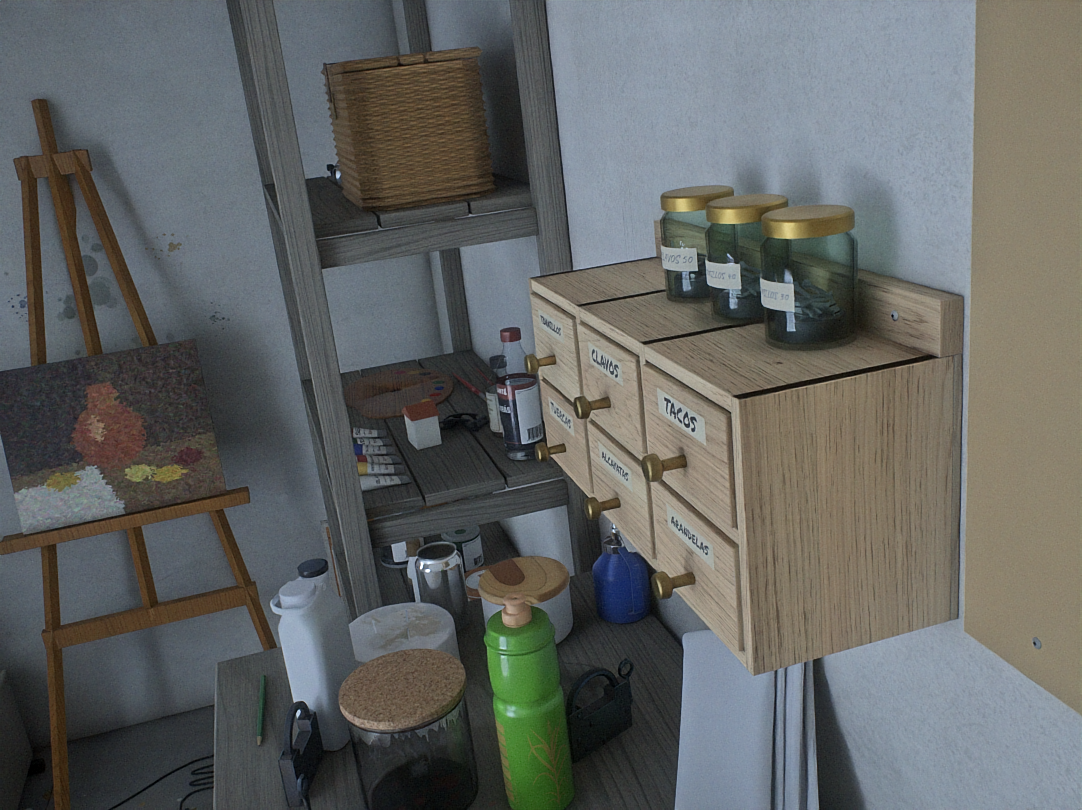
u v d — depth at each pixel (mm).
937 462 724
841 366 707
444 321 2742
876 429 701
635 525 909
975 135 608
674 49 1052
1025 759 726
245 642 2930
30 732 2823
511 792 1082
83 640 2485
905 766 887
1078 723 666
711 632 1052
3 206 2453
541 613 1051
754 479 684
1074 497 588
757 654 724
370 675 1115
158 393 2458
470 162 1527
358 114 1479
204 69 2496
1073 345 566
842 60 774
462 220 1485
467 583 2054
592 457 999
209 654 2909
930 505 732
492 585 1381
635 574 1379
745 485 683
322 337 1455
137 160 2509
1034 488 618
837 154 805
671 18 1045
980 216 618
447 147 1511
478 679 1340
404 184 1505
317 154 2625
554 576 1386
